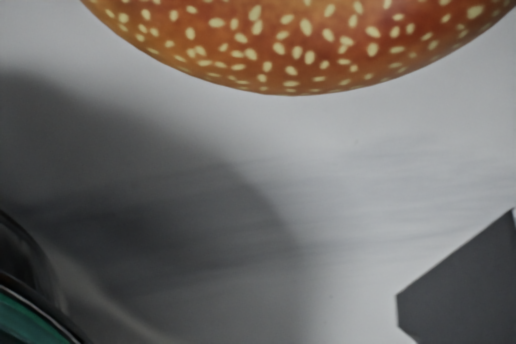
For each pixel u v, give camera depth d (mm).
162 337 301
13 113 259
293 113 264
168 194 275
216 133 266
